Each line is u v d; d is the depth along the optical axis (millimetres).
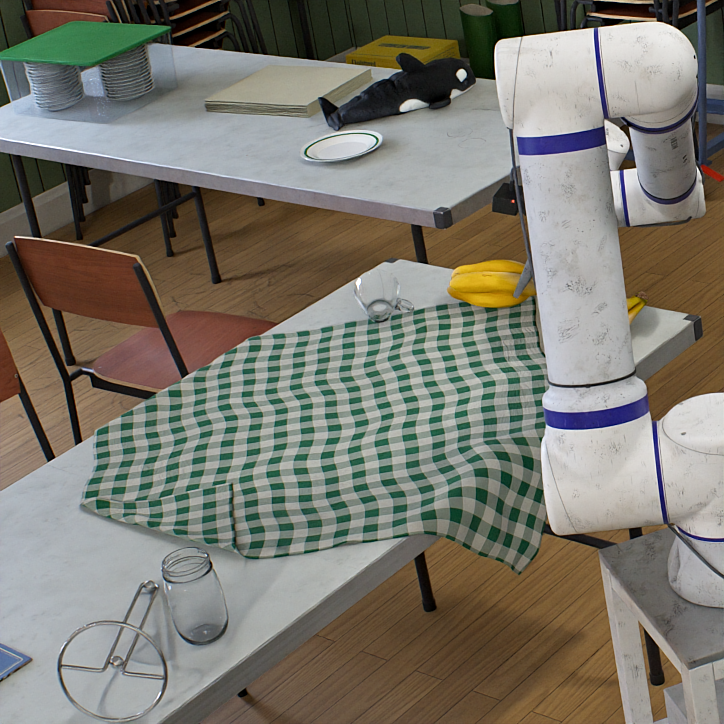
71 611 2702
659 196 3147
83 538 2895
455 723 3575
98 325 5489
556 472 2764
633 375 2792
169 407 3284
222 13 6030
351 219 6055
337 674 3758
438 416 3154
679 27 5762
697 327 3404
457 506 2885
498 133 4435
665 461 2765
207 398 3305
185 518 2919
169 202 5892
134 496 3003
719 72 6441
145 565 2804
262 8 6935
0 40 5968
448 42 6773
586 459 2755
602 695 3613
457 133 4467
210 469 3062
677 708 3040
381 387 3276
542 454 2786
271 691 3723
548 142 2680
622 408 2751
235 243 5972
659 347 3313
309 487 2976
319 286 5582
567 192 2692
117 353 4220
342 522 2866
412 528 2824
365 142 4456
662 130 2798
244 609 2668
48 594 2751
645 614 2859
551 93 2665
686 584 2848
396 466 3012
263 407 3251
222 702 2525
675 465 2763
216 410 3258
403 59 4628
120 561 2821
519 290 3461
